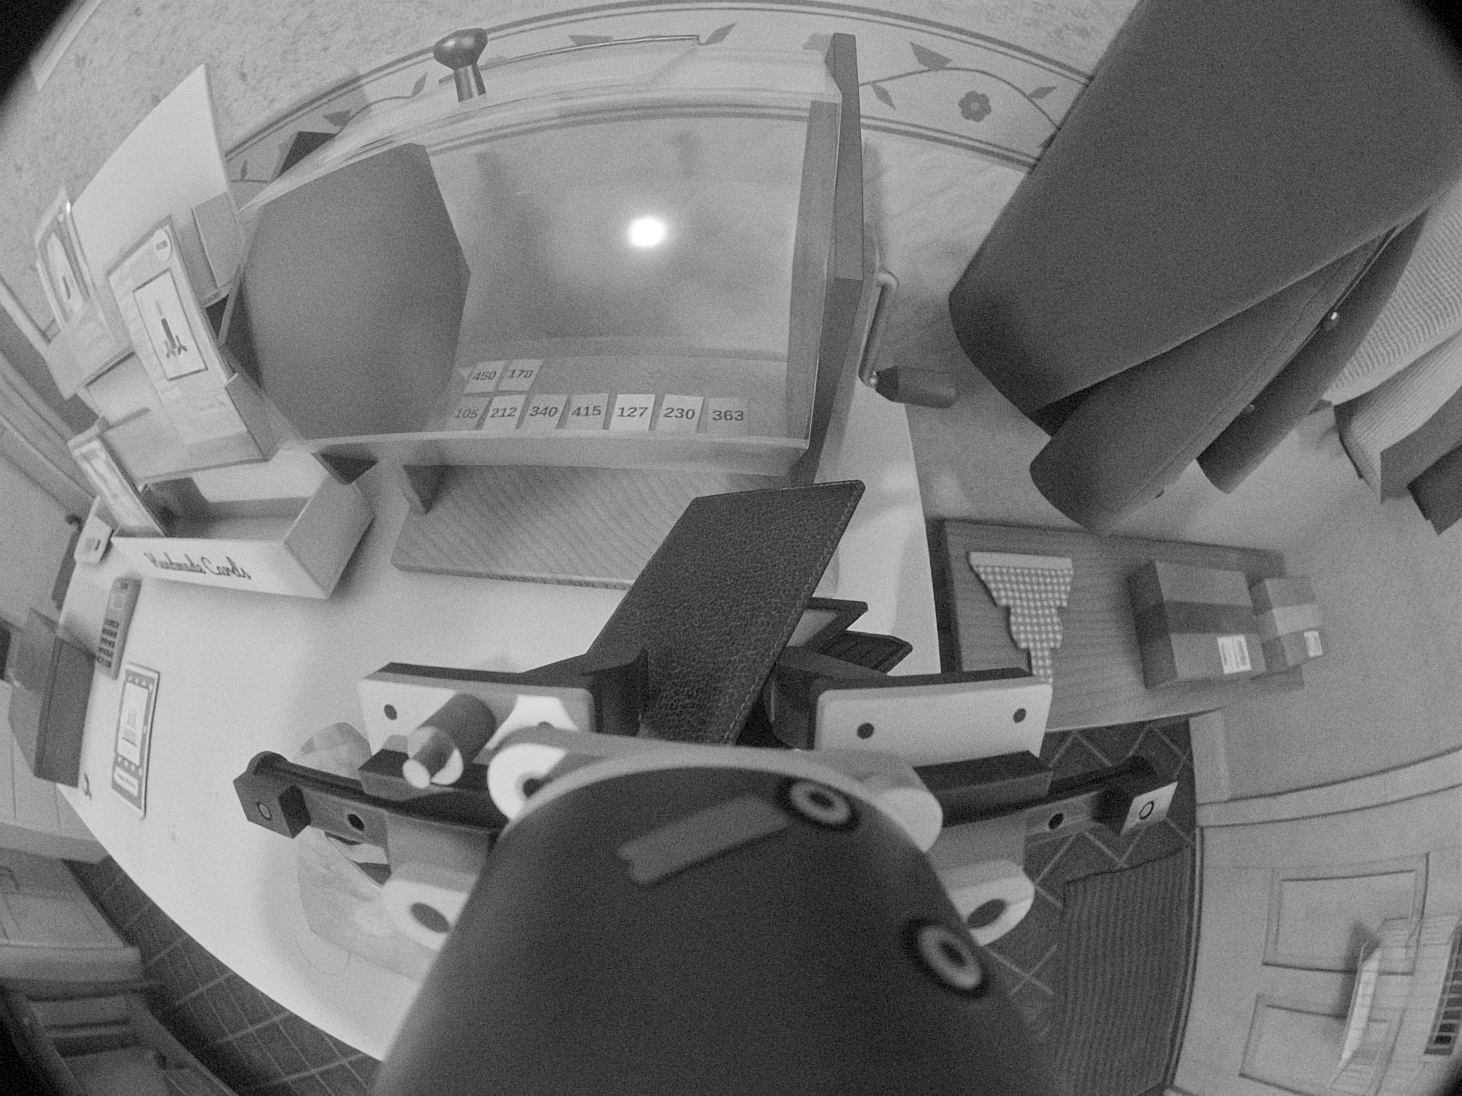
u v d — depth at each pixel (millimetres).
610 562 301
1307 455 431
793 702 123
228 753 233
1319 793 493
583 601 305
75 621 245
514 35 169
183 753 223
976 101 209
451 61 80
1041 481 349
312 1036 522
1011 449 543
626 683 122
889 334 412
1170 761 931
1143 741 958
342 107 176
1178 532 681
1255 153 94
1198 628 530
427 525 308
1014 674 81
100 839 149
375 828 59
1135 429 264
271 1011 517
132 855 160
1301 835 512
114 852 151
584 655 128
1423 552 316
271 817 53
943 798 68
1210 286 160
